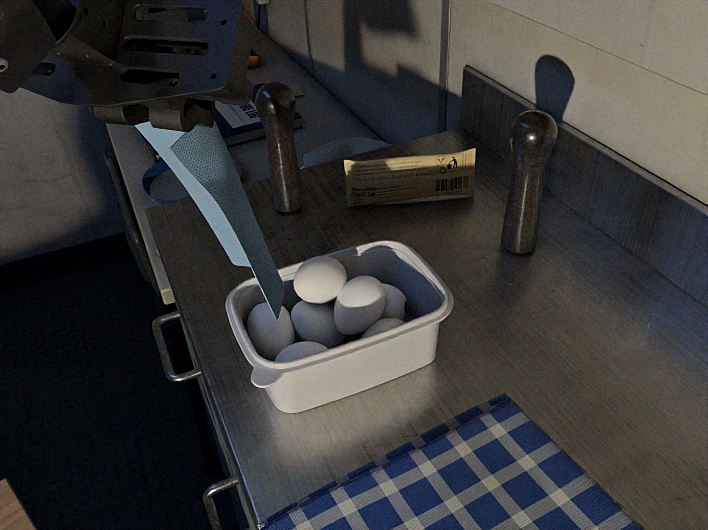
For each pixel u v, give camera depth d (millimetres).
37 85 312
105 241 2216
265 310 571
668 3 472
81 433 1655
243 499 671
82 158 2031
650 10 488
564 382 557
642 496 468
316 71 1511
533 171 639
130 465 1570
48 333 1963
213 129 415
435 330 558
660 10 480
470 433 510
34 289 2138
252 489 488
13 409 1730
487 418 521
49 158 1990
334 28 1332
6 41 241
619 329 604
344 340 610
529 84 795
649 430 513
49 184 2033
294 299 614
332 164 883
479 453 497
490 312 631
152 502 1487
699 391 542
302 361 500
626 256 691
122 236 2232
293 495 482
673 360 571
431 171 771
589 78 698
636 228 678
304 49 1545
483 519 454
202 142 405
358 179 766
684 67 475
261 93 702
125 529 1437
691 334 595
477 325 618
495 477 480
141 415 1692
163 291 923
